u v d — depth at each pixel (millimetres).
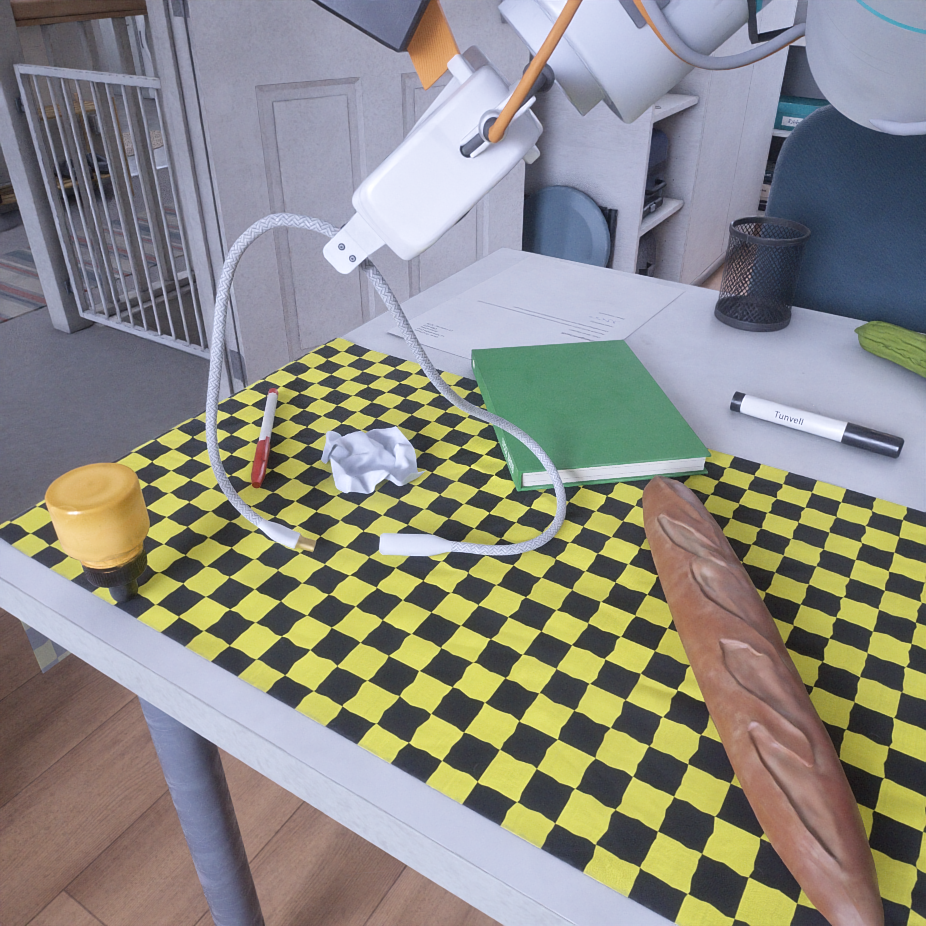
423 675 453
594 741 416
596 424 649
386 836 393
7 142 2299
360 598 506
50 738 1290
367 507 586
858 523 571
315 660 463
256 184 1671
